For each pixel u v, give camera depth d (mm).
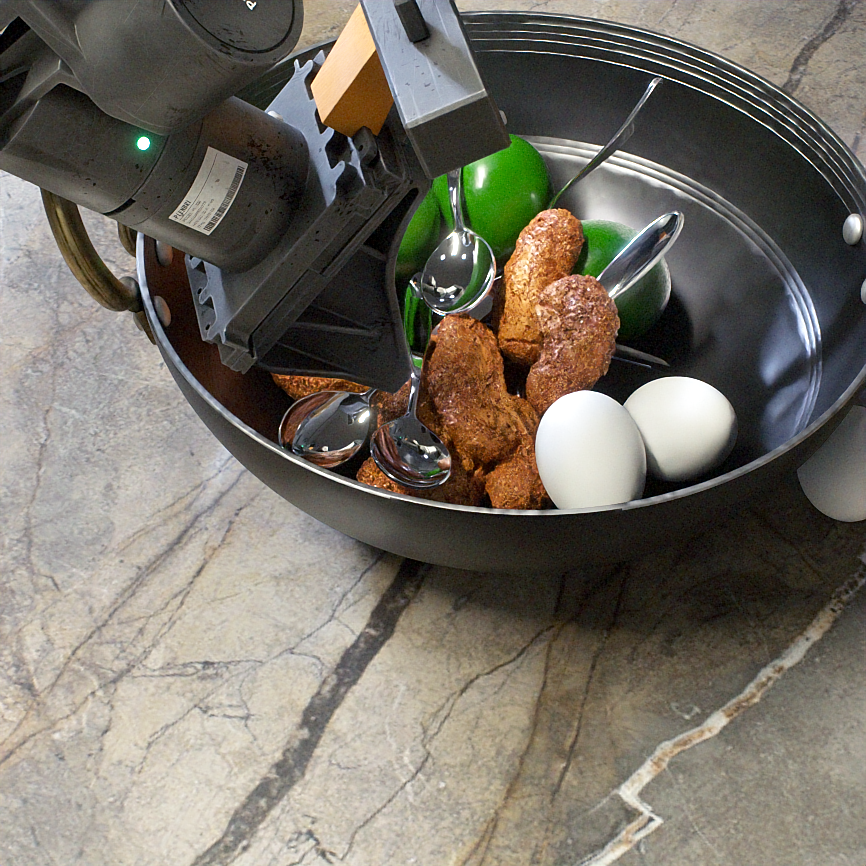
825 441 876
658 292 924
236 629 855
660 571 879
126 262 1003
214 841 787
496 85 979
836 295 897
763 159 942
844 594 872
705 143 959
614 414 850
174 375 815
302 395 903
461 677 841
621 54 964
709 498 772
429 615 862
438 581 874
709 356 939
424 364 883
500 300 911
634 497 850
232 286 773
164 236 751
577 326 873
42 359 958
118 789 802
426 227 921
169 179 729
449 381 867
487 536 767
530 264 908
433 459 852
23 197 1034
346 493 769
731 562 883
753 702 834
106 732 820
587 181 984
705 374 935
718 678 842
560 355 875
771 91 928
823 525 898
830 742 822
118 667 841
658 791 805
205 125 733
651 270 920
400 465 845
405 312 911
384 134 760
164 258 874
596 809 799
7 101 706
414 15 708
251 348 777
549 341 882
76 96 703
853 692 838
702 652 851
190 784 804
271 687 836
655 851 787
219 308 775
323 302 806
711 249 958
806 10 1149
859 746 821
